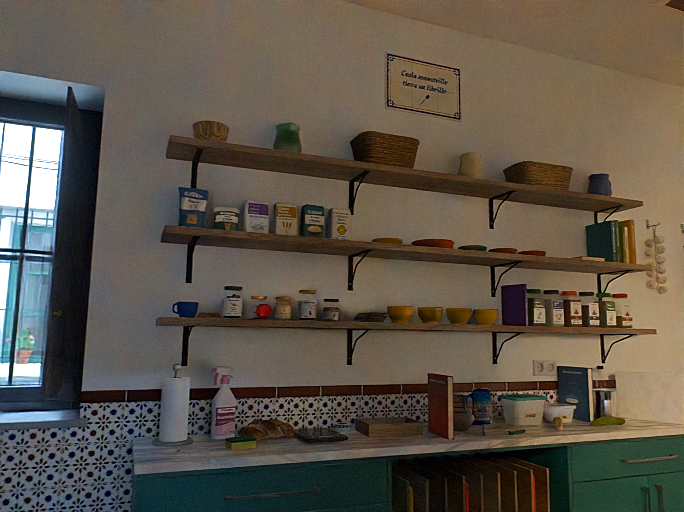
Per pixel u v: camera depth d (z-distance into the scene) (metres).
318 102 2.592
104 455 2.070
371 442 2.077
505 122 2.995
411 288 2.652
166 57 2.352
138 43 2.316
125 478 2.086
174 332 2.224
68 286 2.266
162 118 2.314
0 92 2.302
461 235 2.797
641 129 3.384
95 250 2.154
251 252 2.383
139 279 2.200
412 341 2.618
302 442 2.058
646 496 2.434
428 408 2.343
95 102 2.389
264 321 2.113
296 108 2.547
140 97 2.291
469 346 2.732
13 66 2.128
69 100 2.030
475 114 2.926
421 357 2.625
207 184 2.349
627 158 3.307
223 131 2.233
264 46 2.526
